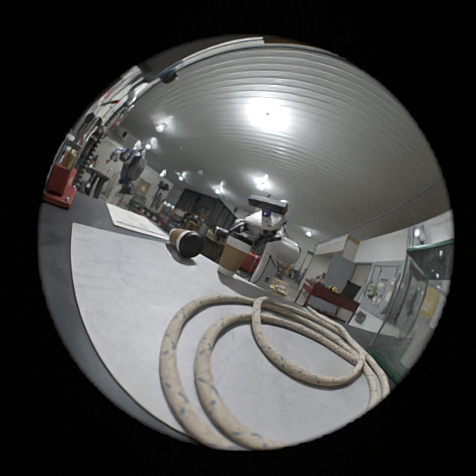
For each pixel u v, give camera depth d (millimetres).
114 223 200
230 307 175
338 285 3425
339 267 3506
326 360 98
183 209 6780
